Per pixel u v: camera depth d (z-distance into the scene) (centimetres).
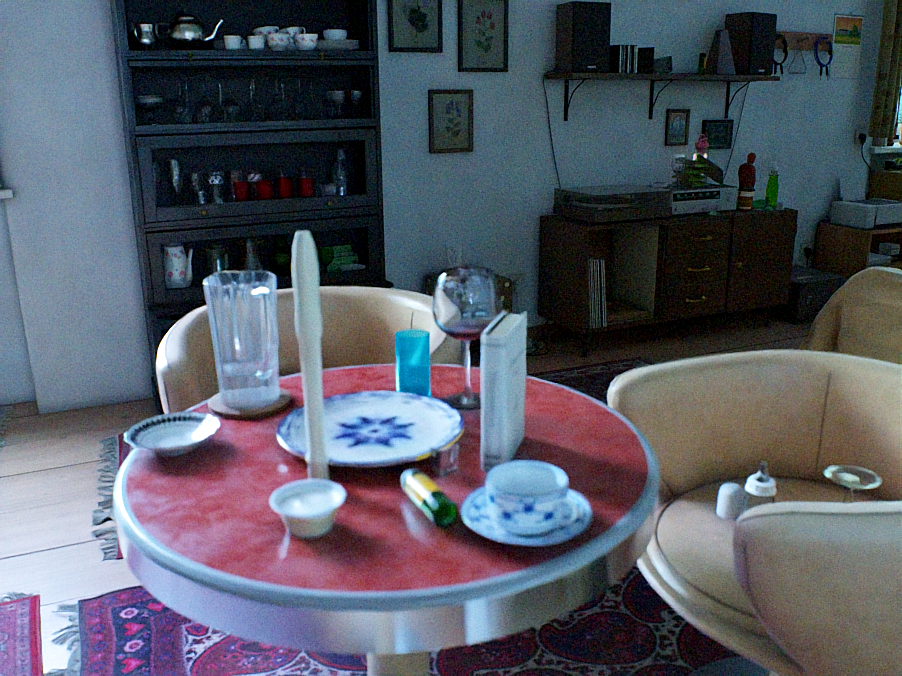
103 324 311.1
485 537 89.1
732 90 410.2
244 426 120.6
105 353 314.3
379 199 313.8
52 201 292.0
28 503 239.1
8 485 250.7
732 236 381.2
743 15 380.5
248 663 168.8
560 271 369.5
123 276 309.7
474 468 106.0
